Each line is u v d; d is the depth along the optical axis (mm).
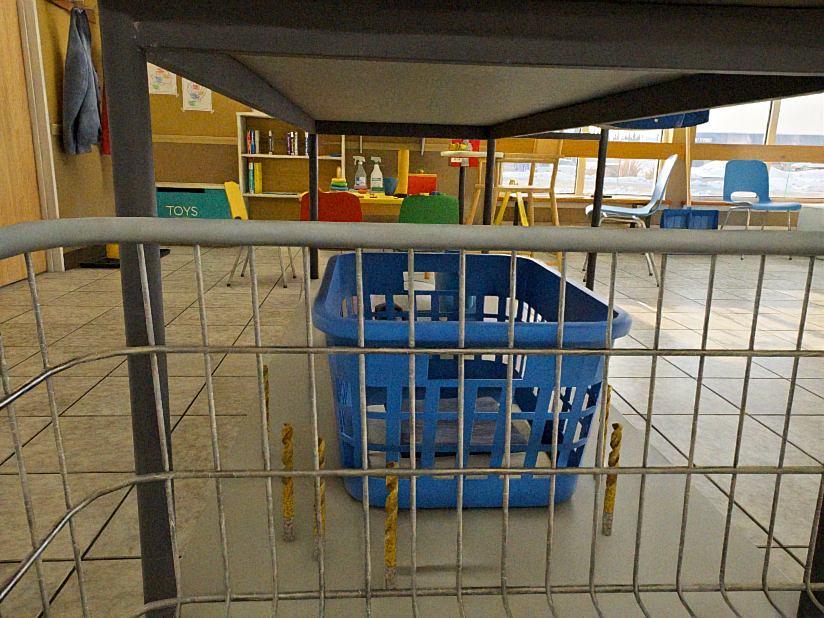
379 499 852
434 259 1325
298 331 1722
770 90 745
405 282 2183
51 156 3628
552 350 464
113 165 516
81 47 3622
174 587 610
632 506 891
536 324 769
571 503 893
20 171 3457
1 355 348
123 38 492
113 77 497
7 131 3334
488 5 509
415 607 473
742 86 799
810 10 529
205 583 707
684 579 739
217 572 726
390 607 677
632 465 1012
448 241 441
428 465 834
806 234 462
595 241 448
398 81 1096
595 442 1090
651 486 948
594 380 820
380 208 3346
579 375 807
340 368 806
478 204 5420
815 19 531
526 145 5286
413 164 5305
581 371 805
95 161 4211
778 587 505
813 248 462
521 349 463
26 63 3490
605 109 1245
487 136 2387
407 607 678
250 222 433
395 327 751
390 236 437
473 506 861
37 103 3550
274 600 473
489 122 2182
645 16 520
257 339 448
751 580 743
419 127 2362
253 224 431
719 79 850
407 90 1235
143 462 571
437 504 856
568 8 514
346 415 1054
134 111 505
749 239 457
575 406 824
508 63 522
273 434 1084
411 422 465
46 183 3648
